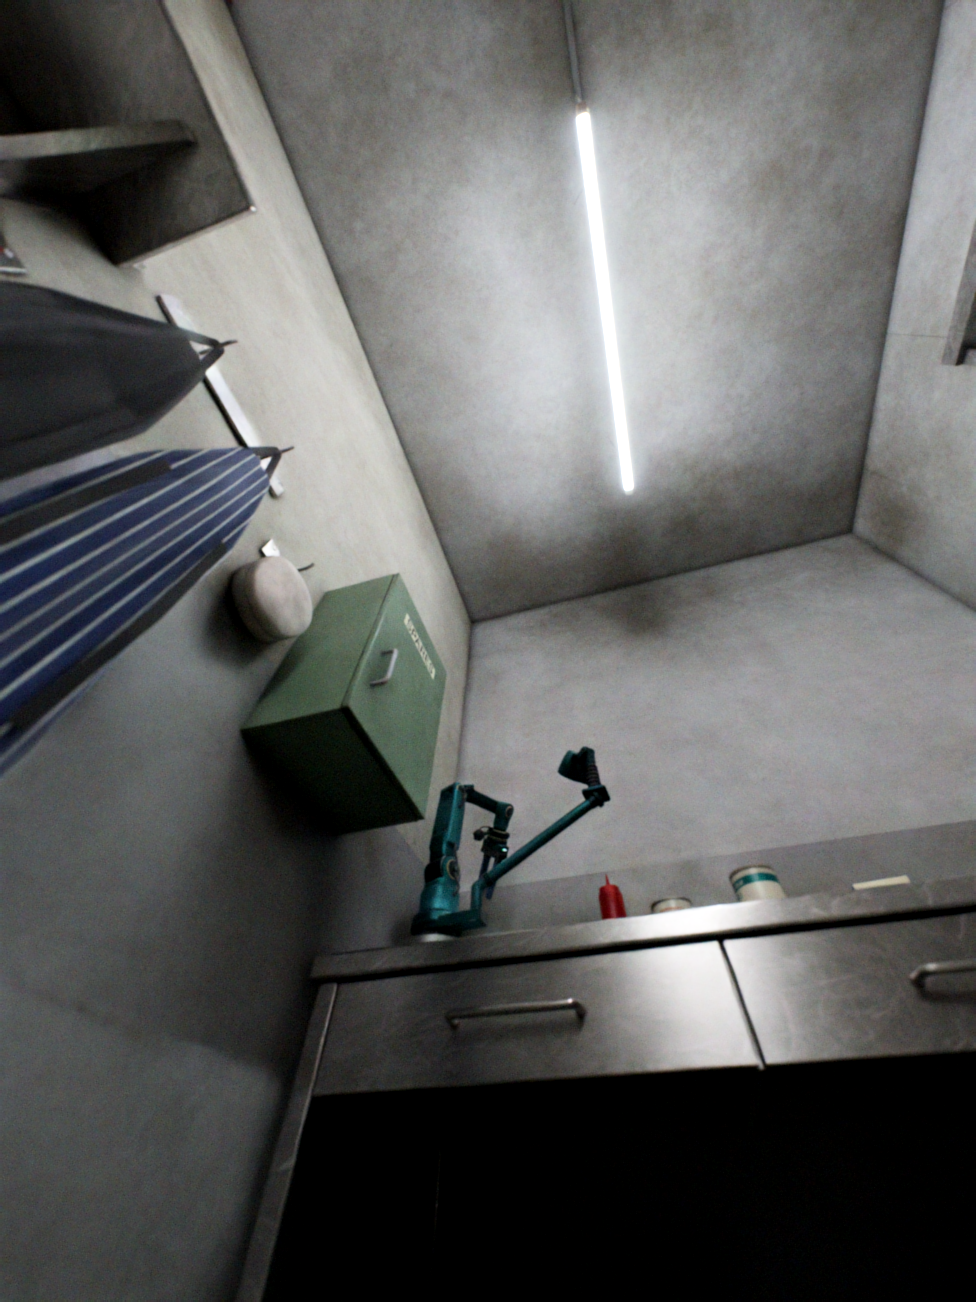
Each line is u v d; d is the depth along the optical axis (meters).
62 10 0.626
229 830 0.755
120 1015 0.545
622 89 1.569
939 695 1.618
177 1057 0.596
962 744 1.463
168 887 0.635
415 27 1.490
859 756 1.525
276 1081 0.733
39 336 0.554
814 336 1.989
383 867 1.195
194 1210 0.574
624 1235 0.902
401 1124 0.890
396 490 2.016
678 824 1.514
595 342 2.000
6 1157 0.429
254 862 0.790
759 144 1.647
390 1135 0.977
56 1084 0.475
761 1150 0.937
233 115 1.336
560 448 2.261
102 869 0.561
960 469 1.784
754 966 0.674
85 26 0.634
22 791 0.503
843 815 1.396
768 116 1.607
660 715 1.892
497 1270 0.911
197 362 0.853
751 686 1.880
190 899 0.662
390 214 1.755
